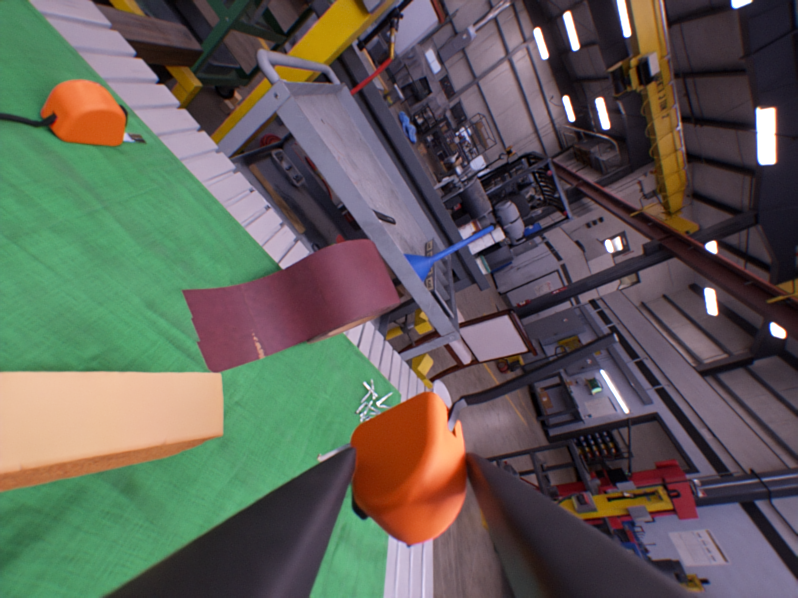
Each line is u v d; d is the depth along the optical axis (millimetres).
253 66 2470
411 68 11632
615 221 12640
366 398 611
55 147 329
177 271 387
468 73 16722
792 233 8050
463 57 16352
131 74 458
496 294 11649
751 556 4355
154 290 353
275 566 70
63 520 228
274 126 1876
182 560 71
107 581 233
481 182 6720
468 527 2258
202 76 1563
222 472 333
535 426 6557
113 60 441
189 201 448
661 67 7088
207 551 74
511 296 12492
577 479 8759
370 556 454
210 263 433
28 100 326
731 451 5228
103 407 199
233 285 439
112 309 310
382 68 1168
